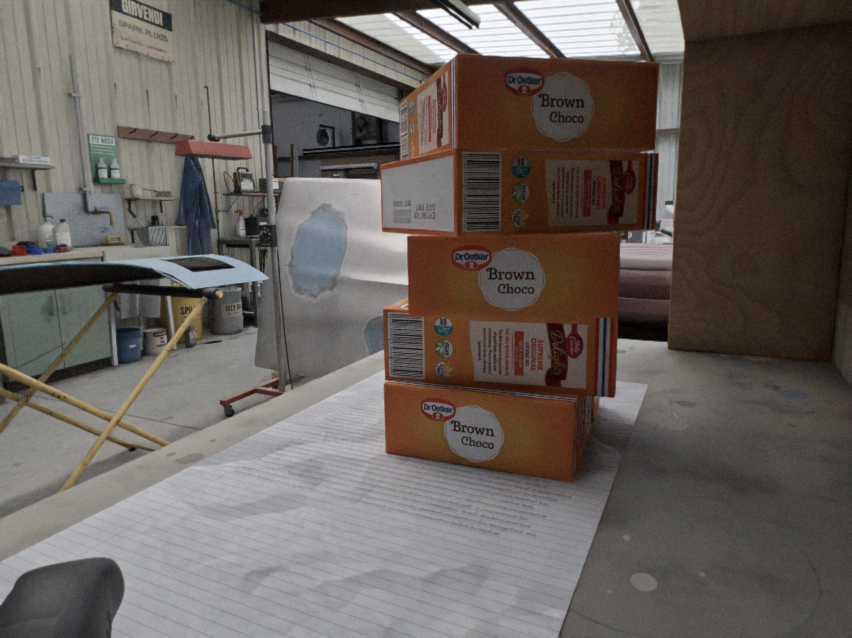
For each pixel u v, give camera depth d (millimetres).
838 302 715
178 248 5438
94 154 4620
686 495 401
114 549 349
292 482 431
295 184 3837
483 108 388
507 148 397
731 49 720
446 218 411
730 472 435
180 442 513
